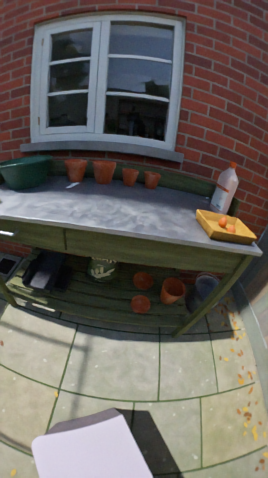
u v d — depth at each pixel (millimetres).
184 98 546
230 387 492
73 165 724
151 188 780
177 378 644
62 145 785
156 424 414
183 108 582
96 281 1043
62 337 894
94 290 1021
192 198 746
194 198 751
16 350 756
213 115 553
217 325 924
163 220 503
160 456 247
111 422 317
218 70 378
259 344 616
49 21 326
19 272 1086
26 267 1136
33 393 546
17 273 1075
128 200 623
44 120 773
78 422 379
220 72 381
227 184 509
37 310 1043
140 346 862
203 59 366
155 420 436
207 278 1081
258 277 867
